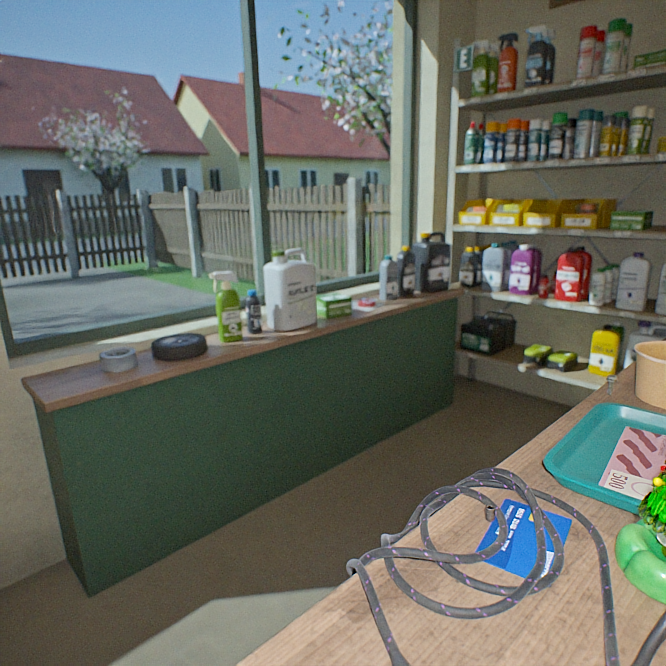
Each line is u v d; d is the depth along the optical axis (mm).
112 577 1540
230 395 1720
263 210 2108
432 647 292
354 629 306
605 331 2294
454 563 348
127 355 1500
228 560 1641
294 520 1833
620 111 2266
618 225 2075
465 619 311
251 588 1522
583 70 2052
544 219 2296
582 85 2051
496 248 2521
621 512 408
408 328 2366
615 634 288
